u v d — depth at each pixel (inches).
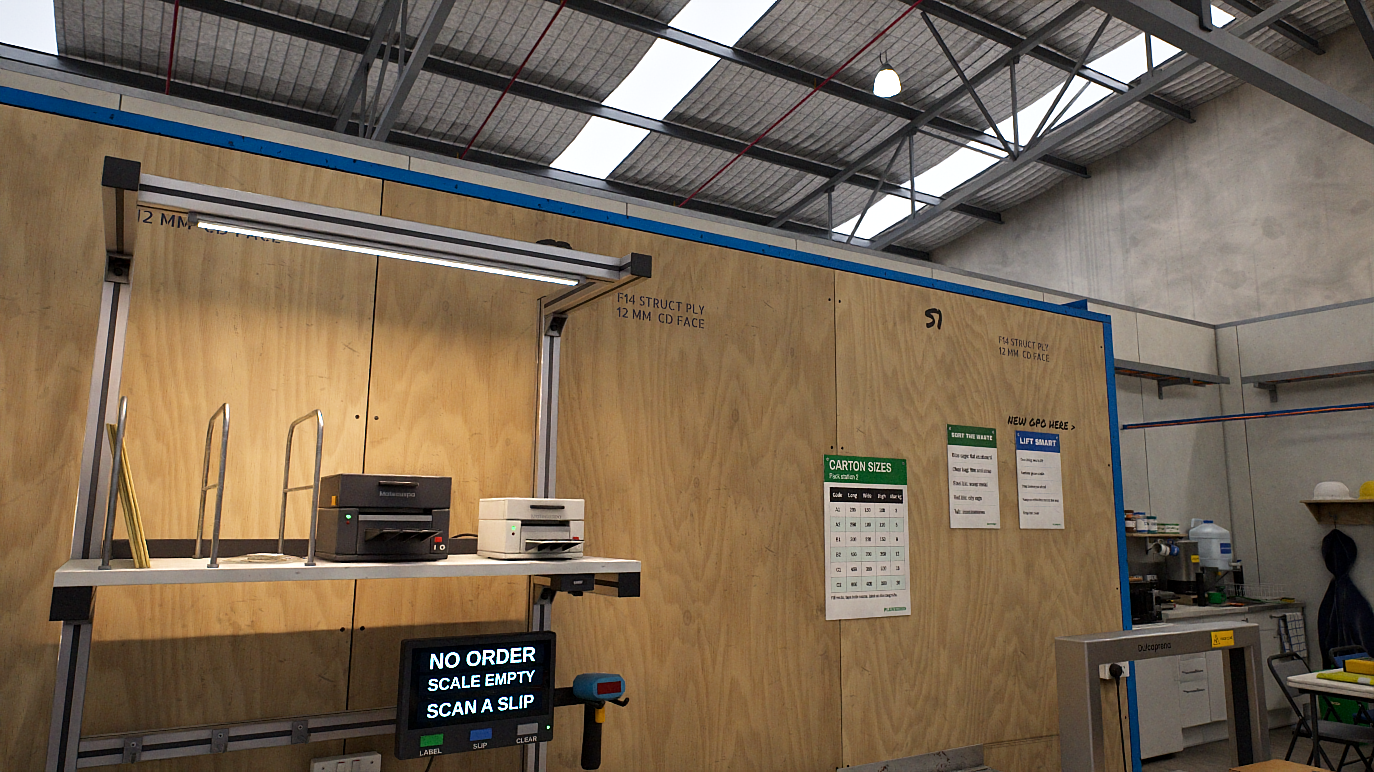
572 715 75.14
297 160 69.39
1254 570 291.03
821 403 93.95
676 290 86.28
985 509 104.76
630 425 81.69
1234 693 101.43
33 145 60.54
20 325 58.85
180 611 61.42
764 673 85.75
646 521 81.25
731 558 85.52
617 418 81.09
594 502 78.79
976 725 99.54
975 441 105.41
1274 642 266.48
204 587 62.36
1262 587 288.52
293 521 65.89
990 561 104.22
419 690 56.27
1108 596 114.84
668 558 81.93
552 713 60.65
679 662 81.10
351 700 66.34
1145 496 274.98
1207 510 291.89
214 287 65.20
